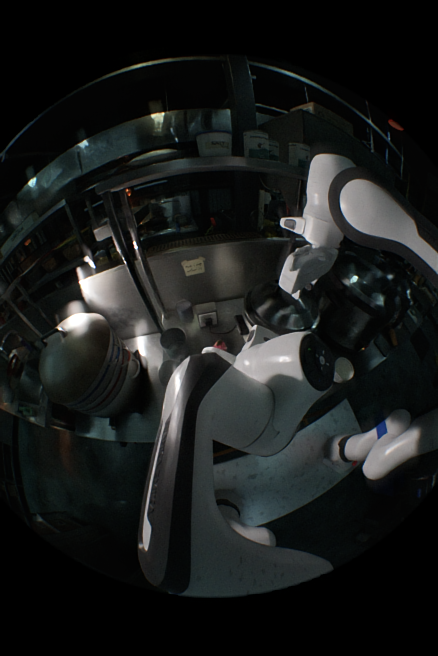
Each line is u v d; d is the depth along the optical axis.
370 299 0.410
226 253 0.729
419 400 0.690
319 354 0.148
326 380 0.136
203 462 0.075
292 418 0.140
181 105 0.765
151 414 0.725
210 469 0.073
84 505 0.455
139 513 0.581
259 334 0.305
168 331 0.708
